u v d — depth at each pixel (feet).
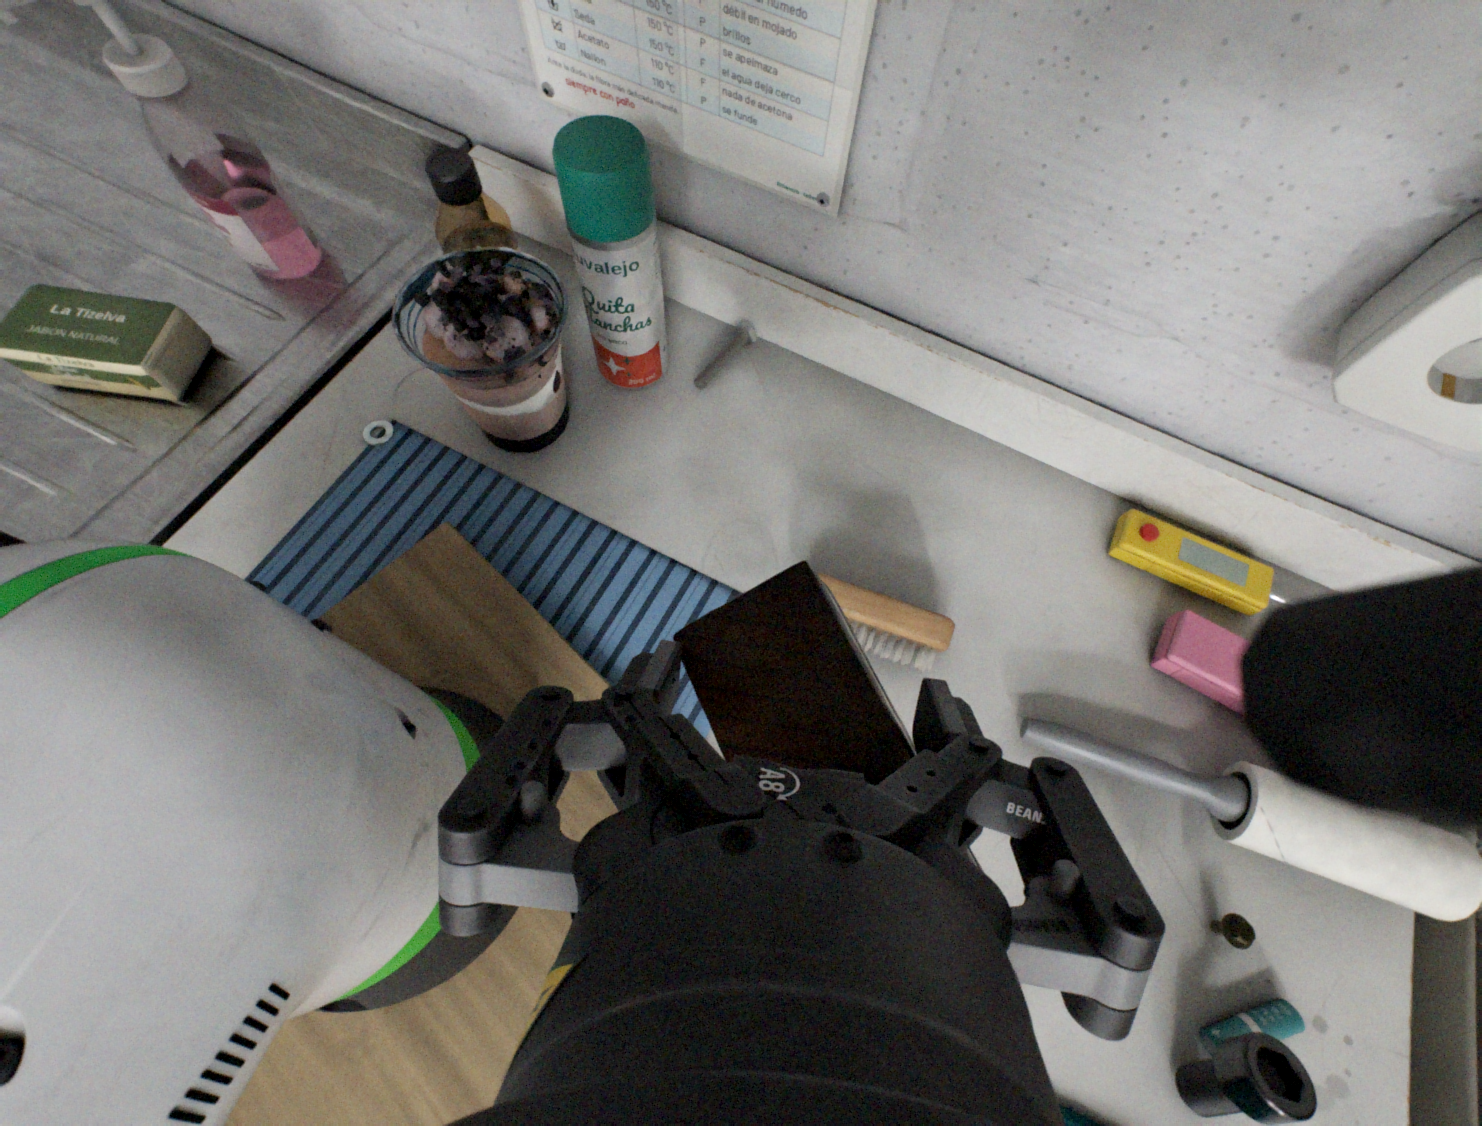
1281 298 1.154
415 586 1.384
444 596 1.379
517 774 0.474
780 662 0.716
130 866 0.488
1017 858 0.569
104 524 1.439
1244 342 1.244
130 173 1.880
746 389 1.689
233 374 1.639
